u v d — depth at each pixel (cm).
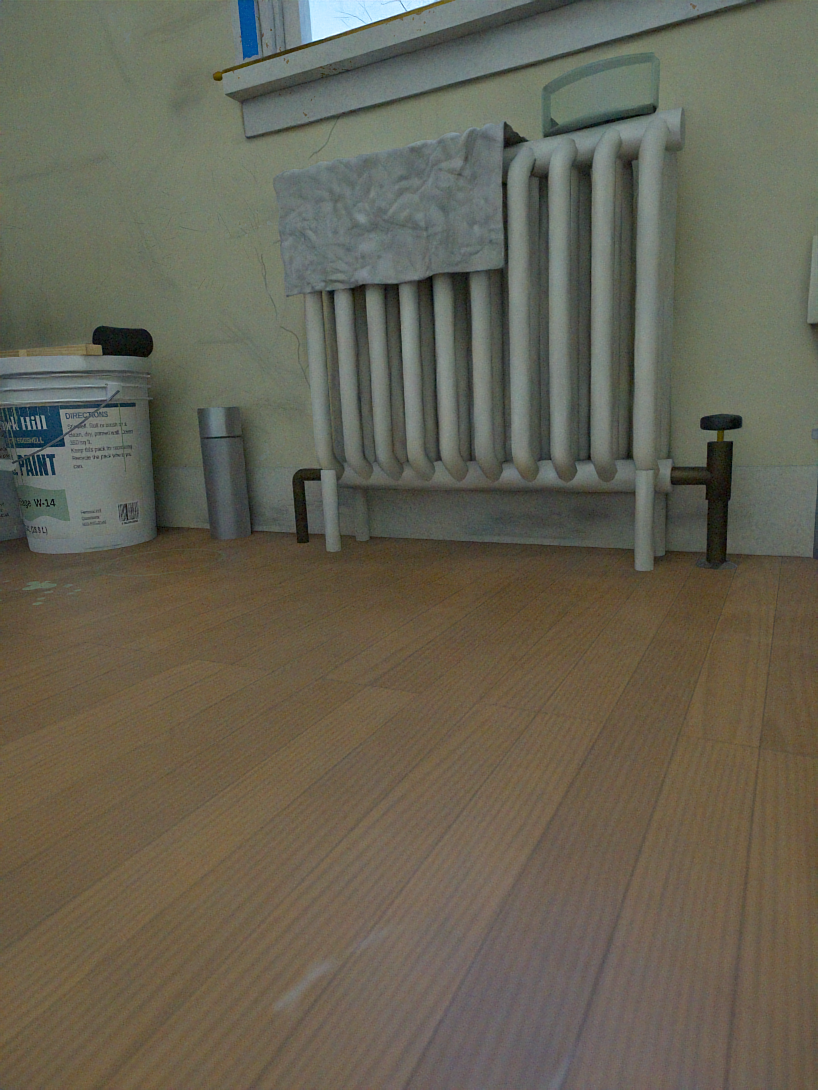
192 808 51.6
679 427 120.0
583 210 115.2
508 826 47.5
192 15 146.1
